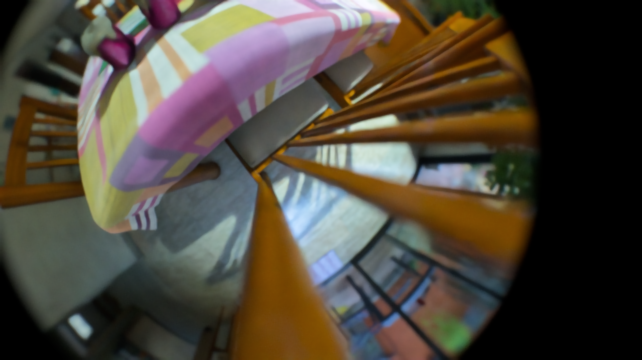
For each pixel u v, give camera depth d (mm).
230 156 882
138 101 118
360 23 136
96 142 116
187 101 121
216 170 817
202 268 842
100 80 122
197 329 761
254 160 394
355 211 865
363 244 849
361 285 817
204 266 843
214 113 174
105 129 116
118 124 116
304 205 869
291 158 243
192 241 854
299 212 867
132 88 119
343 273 835
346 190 78
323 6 127
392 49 535
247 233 860
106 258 400
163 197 869
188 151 211
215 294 825
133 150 111
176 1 132
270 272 54
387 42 298
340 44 198
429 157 706
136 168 123
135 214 215
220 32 121
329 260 840
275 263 61
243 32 116
